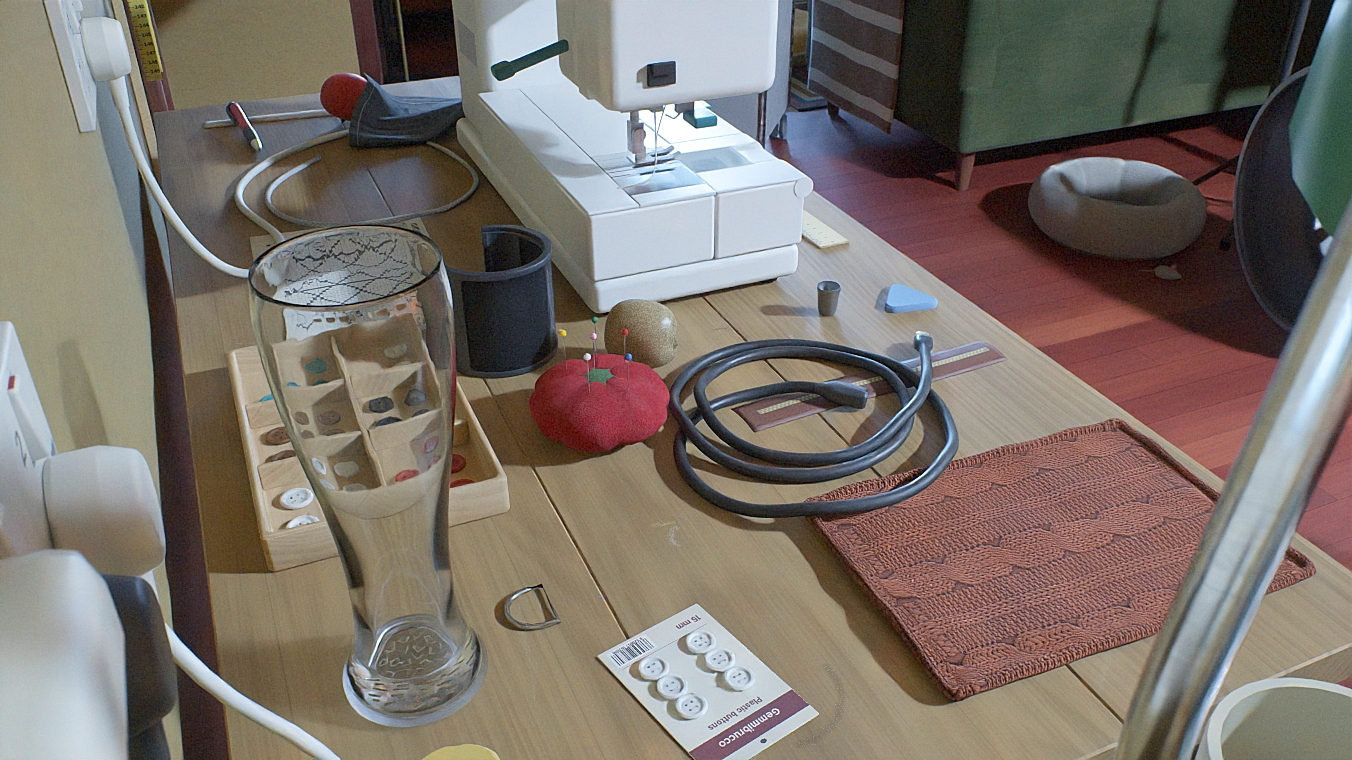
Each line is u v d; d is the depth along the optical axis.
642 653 0.535
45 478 0.292
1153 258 2.640
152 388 0.744
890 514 0.614
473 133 1.065
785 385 0.723
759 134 2.975
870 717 0.503
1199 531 0.605
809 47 3.424
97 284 0.578
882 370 0.742
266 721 0.357
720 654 0.532
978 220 2.828
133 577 0.265
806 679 0.523
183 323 0.813
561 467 0.664
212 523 0.618
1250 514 0.166
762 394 0.723
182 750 0.499
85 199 0.609
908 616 0.548
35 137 0.479
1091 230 2.589
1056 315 2.398
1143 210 2.565
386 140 1.121
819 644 0.542
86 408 0.452
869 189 3.000
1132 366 2.217
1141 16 2.867
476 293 0.718
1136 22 2.870
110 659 0.182
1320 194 0.230
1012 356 0.778
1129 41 2.890
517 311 0.730
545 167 0.841
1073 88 2.903
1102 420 0.710
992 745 0.490
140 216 0.987
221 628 0.548
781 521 0.622
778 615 0.559
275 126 1.181
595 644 0.541
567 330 0.807
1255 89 3.198
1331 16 0.228
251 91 2.336
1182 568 0.581
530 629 0.548
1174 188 2.709
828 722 0.501
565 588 0.575
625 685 0.517
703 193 0.797
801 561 0.594
